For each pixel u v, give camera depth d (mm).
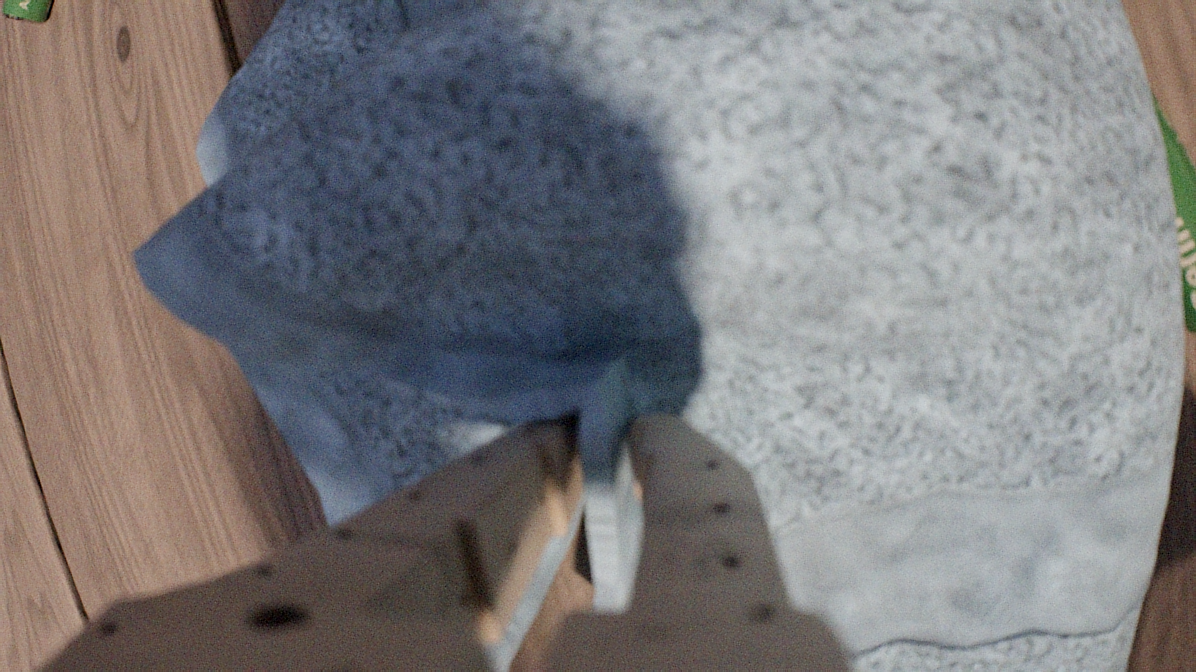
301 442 120
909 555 119
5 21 211
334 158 84
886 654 125
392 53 85
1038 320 89
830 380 112
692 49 77
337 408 118
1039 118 79
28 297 213
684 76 78
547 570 140
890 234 83
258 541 187
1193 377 117
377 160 83
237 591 52
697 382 116
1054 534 105
